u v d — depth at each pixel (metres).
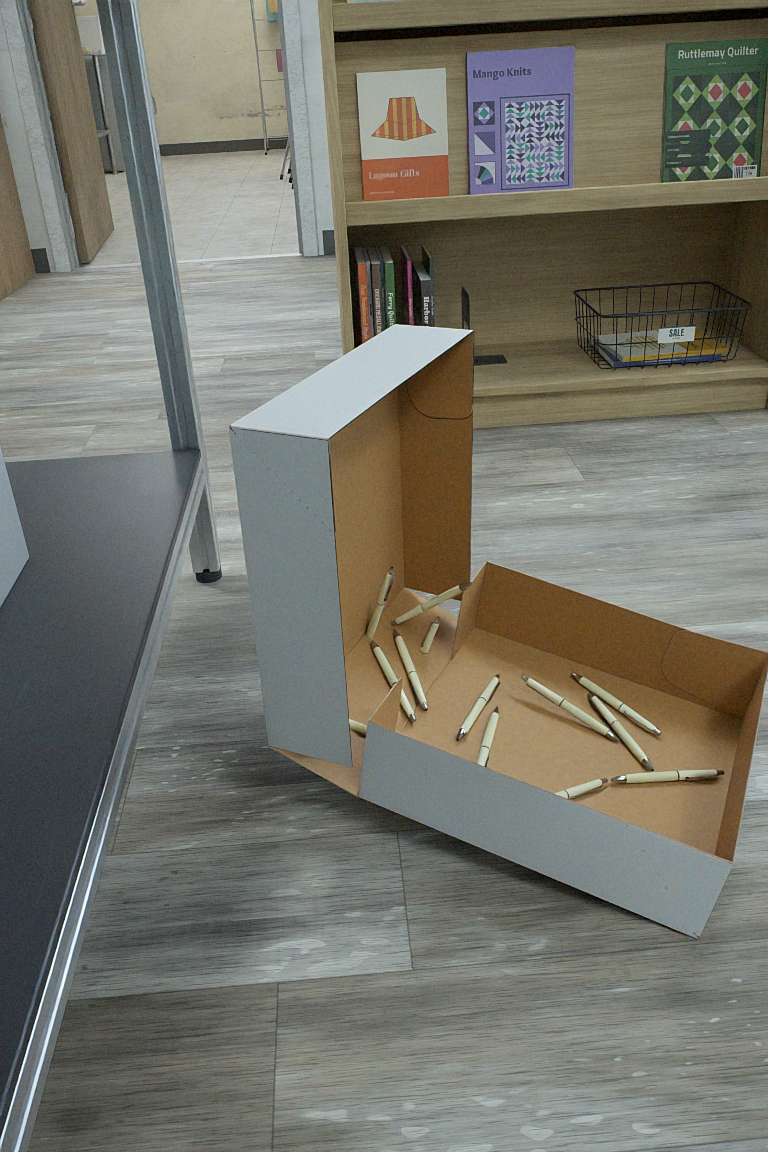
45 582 1.079
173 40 8.527
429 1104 0.761
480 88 1.885
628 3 1.779
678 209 2.216
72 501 1.279
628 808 1.019
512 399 2.084
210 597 1.503
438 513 1.212
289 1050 0.809
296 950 0.899
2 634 0.984
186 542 1.253
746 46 1.890
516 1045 0.802
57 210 3.896
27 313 3.355
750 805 1.038
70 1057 0.813
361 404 0.867
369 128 1.899
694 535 1.606
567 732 1.112
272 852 1.012
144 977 0.881
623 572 1.506
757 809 1.032
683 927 0.887
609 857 0.885
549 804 0.886
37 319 3.265
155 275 1.312
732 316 2.134
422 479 1.200
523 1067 0.785
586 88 1.904
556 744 1.093
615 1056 0.789
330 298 3.322
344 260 1.888
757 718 1.011
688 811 1.024
